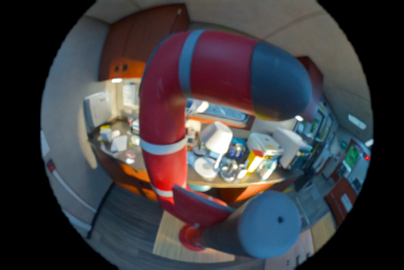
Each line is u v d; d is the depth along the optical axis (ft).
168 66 0.254
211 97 0.331
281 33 1.196
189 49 0.223
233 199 2.689
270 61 0.183
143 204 2.671
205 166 2.219
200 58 0.231
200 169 2.100
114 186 2.646
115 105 2.905
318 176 4.887
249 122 3.409
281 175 2.208
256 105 0.275
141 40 1.287
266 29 1.376
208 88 0.293
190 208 0.360
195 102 1.867
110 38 0.946
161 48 0.248
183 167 0.600
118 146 1.891
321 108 2.720
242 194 2.407
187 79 0.282
